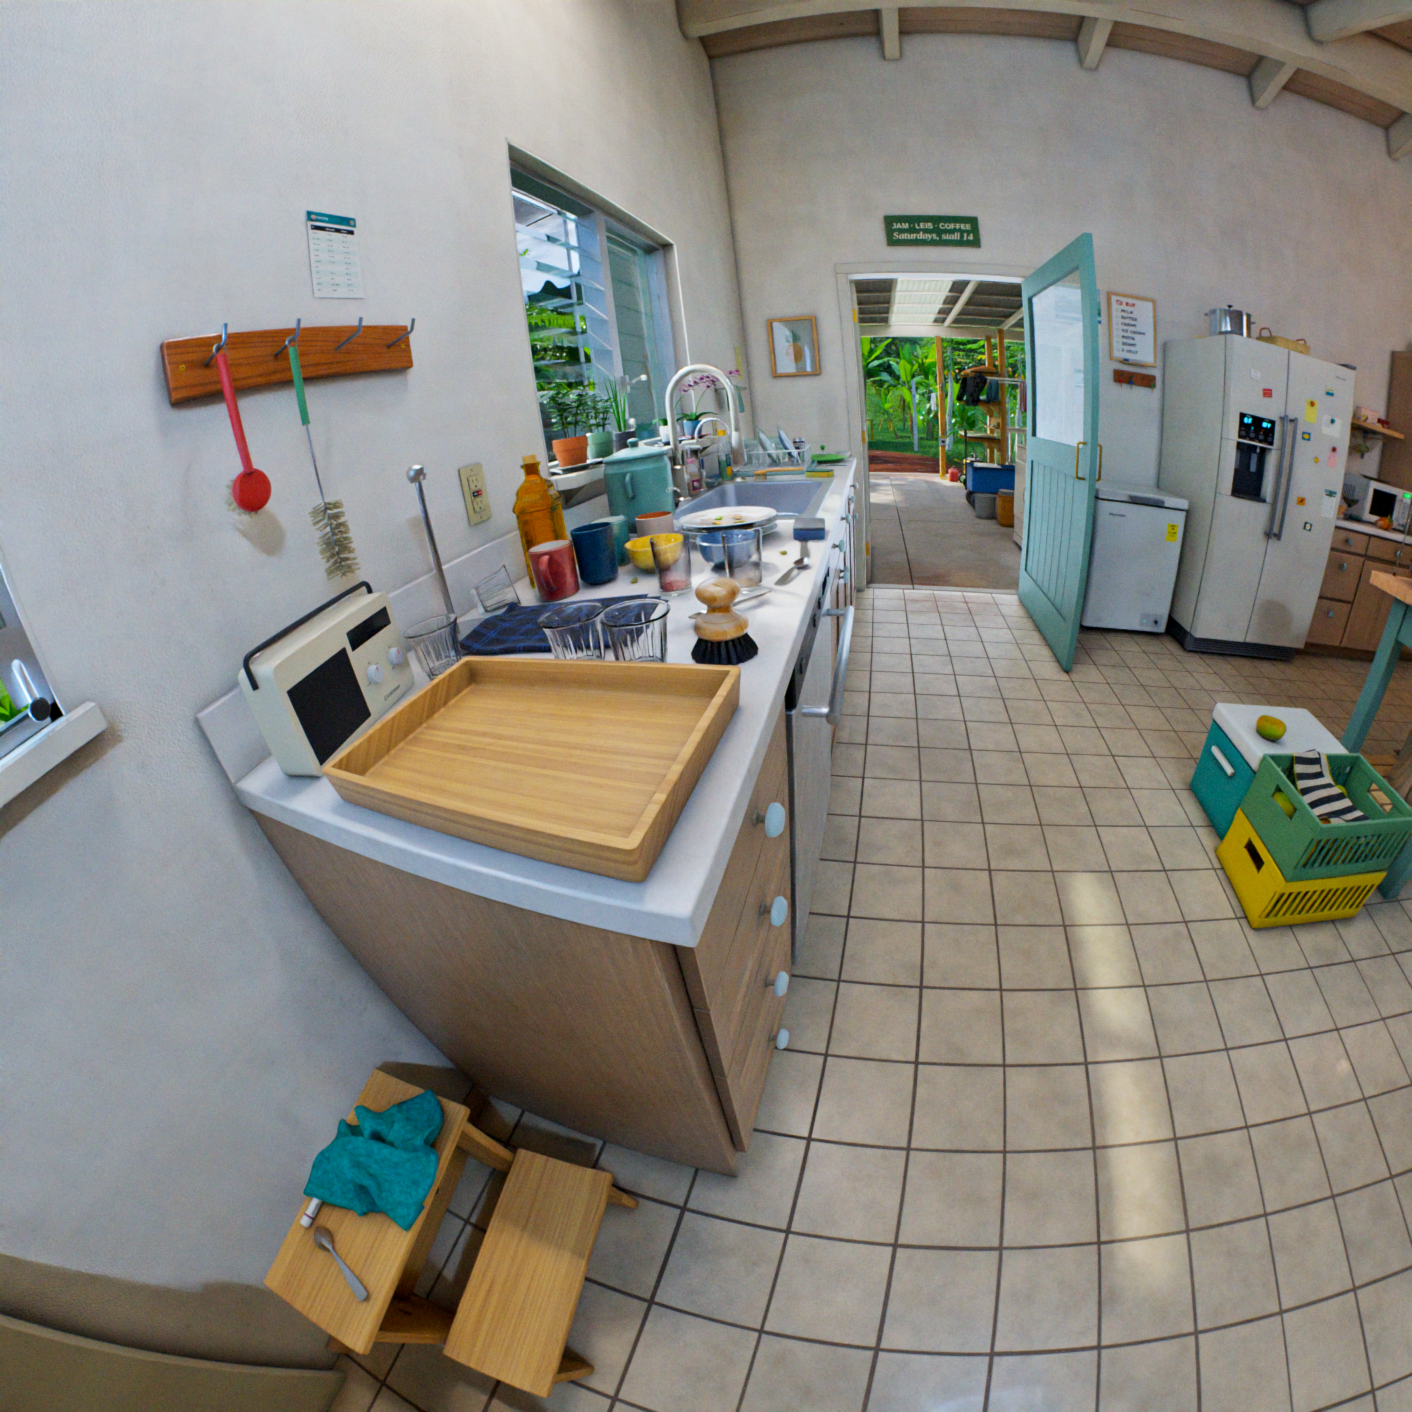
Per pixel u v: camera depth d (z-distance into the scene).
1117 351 2.187
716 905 0.459
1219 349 1.549
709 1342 0.501
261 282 0.422
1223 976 0.876
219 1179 0.356
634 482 1.139
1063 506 2.216
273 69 0.265
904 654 2.628
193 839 0.452
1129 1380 0.265
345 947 0.678
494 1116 0.912
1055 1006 0.983
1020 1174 0.679
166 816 0.417
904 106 1.779
